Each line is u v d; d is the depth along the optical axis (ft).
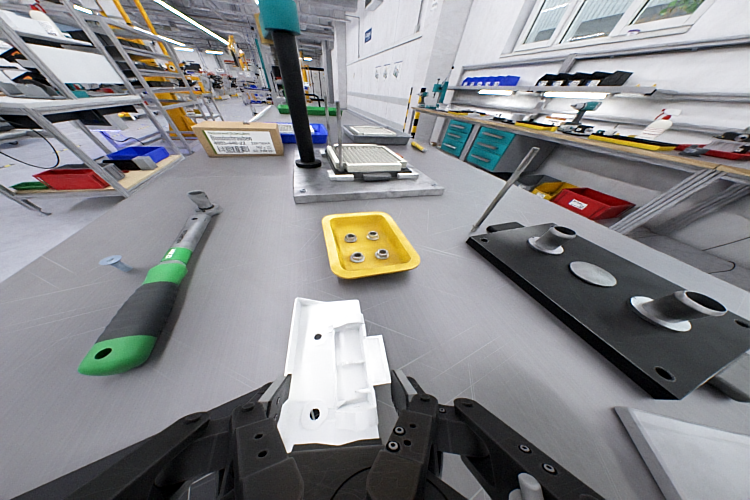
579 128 4.645
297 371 0.452
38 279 0.634
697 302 0.564
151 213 0.974
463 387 0.469
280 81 1.357
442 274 0.762
